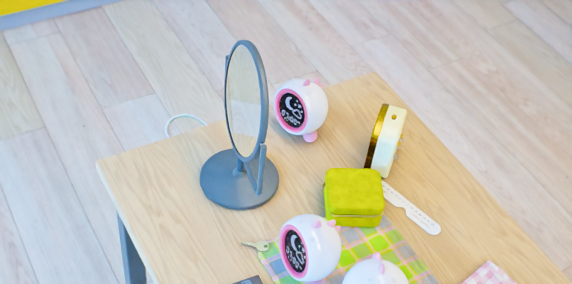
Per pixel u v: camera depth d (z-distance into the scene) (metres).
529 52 3.025
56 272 2.061
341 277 1.243
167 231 1.278
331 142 1.472
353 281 1.120
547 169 2.553
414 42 2.988
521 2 3.286
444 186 1.420
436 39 3.019
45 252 2.103
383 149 1.360
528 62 2.976
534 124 2.712
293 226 1.173
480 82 2.852
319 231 1.159
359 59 2.873
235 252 1.262
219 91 2.661
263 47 2.865
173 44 2.823
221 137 1.451
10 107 2.497
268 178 1.369
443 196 1.401
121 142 2.437
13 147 2.371
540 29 3.152
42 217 2.189
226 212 1.321
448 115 2.697
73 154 2.378
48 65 2.667
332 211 1.290
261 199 1.334
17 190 2.250
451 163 1.465
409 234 1.328
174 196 1.334
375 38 2.981
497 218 1.376
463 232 1.344
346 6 3.117
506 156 2.578
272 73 2.761
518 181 2.498
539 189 2.481
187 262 1.237
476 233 1.345
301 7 3.078
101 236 2.164
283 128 1.486
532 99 2.814
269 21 2.987
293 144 1.458
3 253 2.085
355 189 1.315
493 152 2.585
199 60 2.772
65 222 2.185
